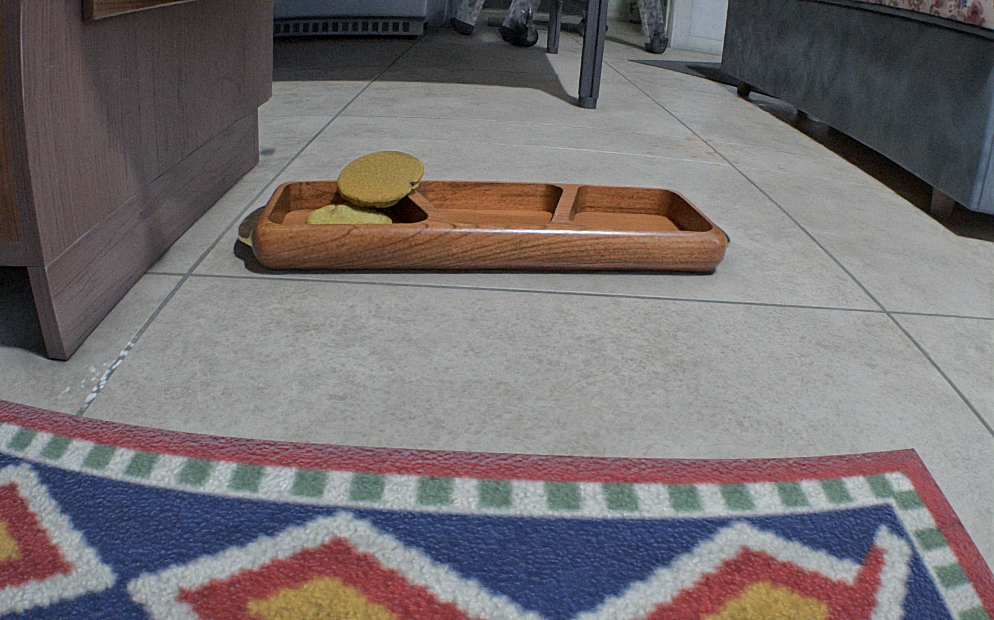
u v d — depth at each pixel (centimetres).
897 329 50.7
